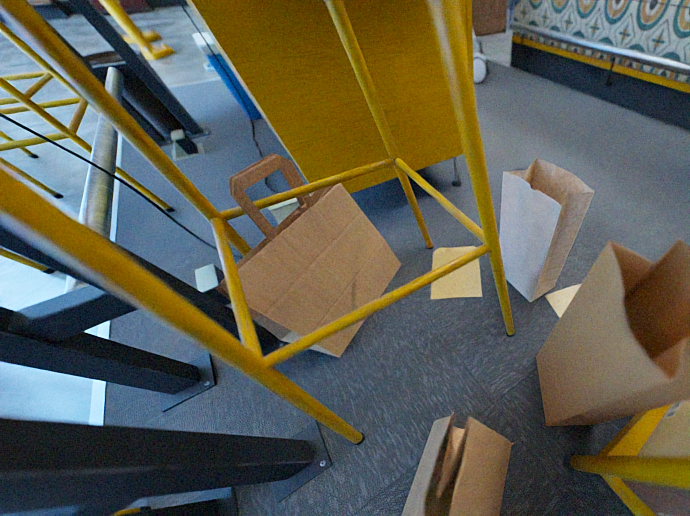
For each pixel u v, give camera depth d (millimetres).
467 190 893
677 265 257
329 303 502
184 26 2410
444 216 811
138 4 2739
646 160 1015
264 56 431
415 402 490
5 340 304
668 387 246
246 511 397
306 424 467
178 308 172
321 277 480
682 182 926
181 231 766
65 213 125
